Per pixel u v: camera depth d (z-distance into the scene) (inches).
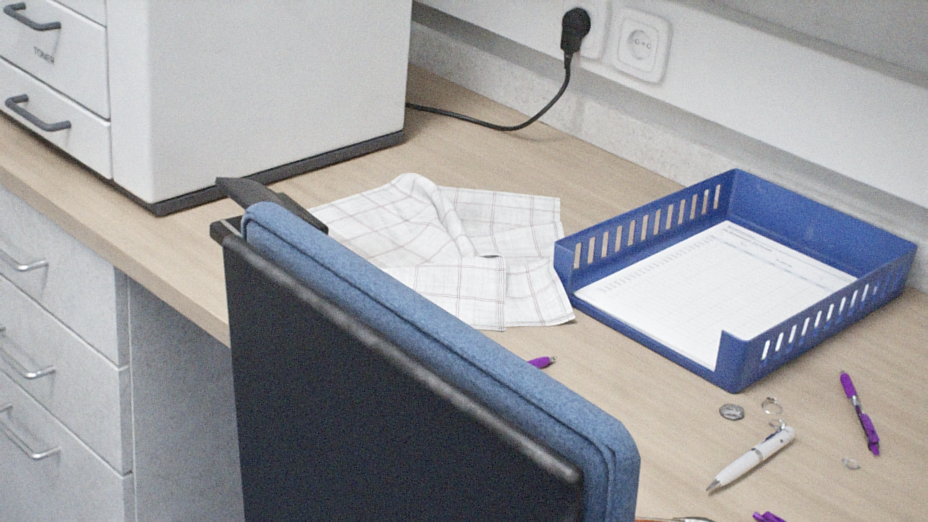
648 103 71.21
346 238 61.62
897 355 56.74
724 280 60.57
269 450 46.20
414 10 82.10
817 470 49.05
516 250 61.97
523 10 73.14
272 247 43.29
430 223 62.09
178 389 66.84
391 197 65.77
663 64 66.93
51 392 69.72
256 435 46.56
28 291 68.27
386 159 69.77
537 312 57.09
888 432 51.61
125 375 64.10
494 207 65.78
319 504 44.78
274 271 41.96
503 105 77.76
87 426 67.75
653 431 50.33
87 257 62.58
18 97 65.95
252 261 42.61
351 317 39.81
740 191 66.30
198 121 61.13
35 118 63.83
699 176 69.11
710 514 46.27
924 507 47.65
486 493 37.02
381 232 62.44
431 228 61.73
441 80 80.43
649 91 68.53
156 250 59.22
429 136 72.88
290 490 46.05
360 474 41.98
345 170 68.17
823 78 61.20
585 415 35.02
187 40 58.93
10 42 66.02
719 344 52.52
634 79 69.00
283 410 44.39
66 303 65.53
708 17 64.72
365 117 68.69
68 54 62.23
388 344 38.70
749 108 64.50
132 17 57.53
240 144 63.45
